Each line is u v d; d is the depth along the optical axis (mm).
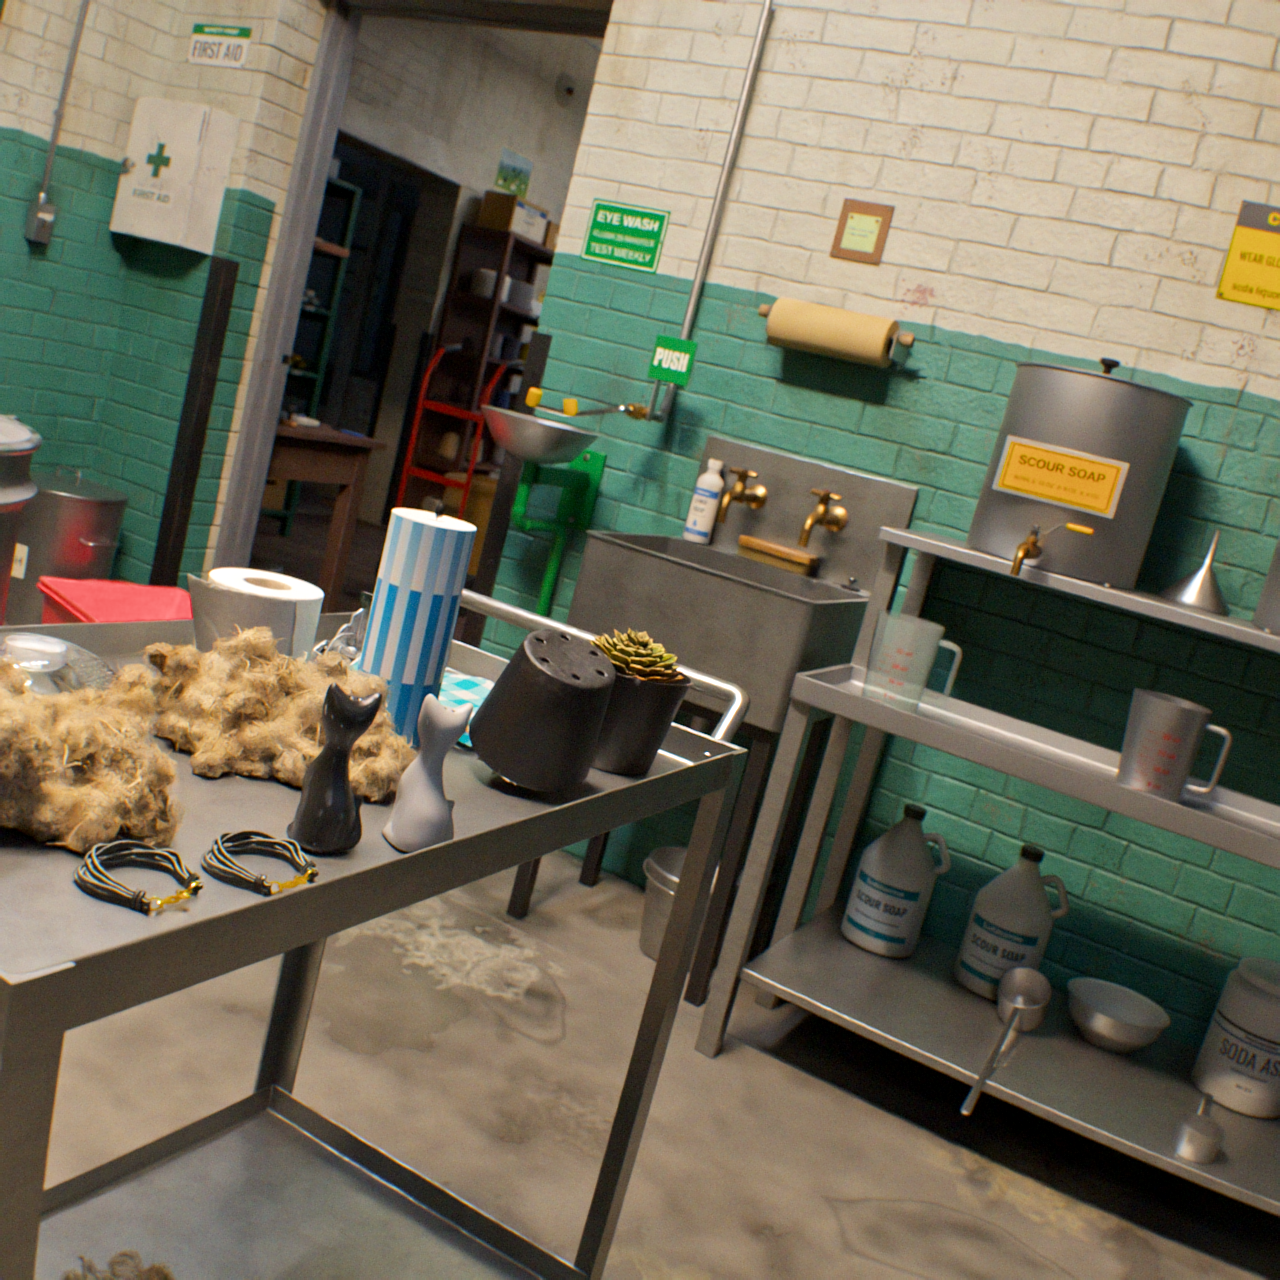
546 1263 1432
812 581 2803
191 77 3762
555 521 3107
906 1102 2395
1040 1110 2116
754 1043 2478
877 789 2849
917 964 2599
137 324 3890
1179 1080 2340
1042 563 2321
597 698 1075
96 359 3900
